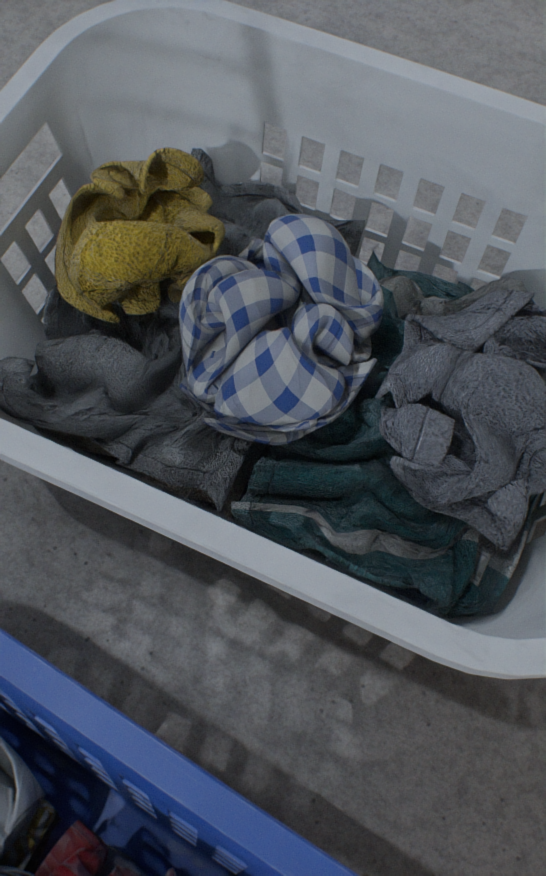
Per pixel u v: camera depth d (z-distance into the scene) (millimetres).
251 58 599
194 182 617
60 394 614
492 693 640
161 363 590
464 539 553
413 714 633
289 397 523
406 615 405
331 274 546
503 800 608
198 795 371
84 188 584
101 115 629
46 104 573
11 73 915
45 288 645
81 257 551
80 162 631
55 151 867
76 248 555
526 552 599
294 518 556
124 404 594
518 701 637
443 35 941
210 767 617
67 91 588
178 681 643
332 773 615
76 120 609
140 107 646
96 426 570
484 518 520
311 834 598
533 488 516
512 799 608
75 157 623
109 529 694
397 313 629
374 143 611
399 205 647
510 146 564
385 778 614
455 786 612
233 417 530
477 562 562
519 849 594
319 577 413
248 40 588
